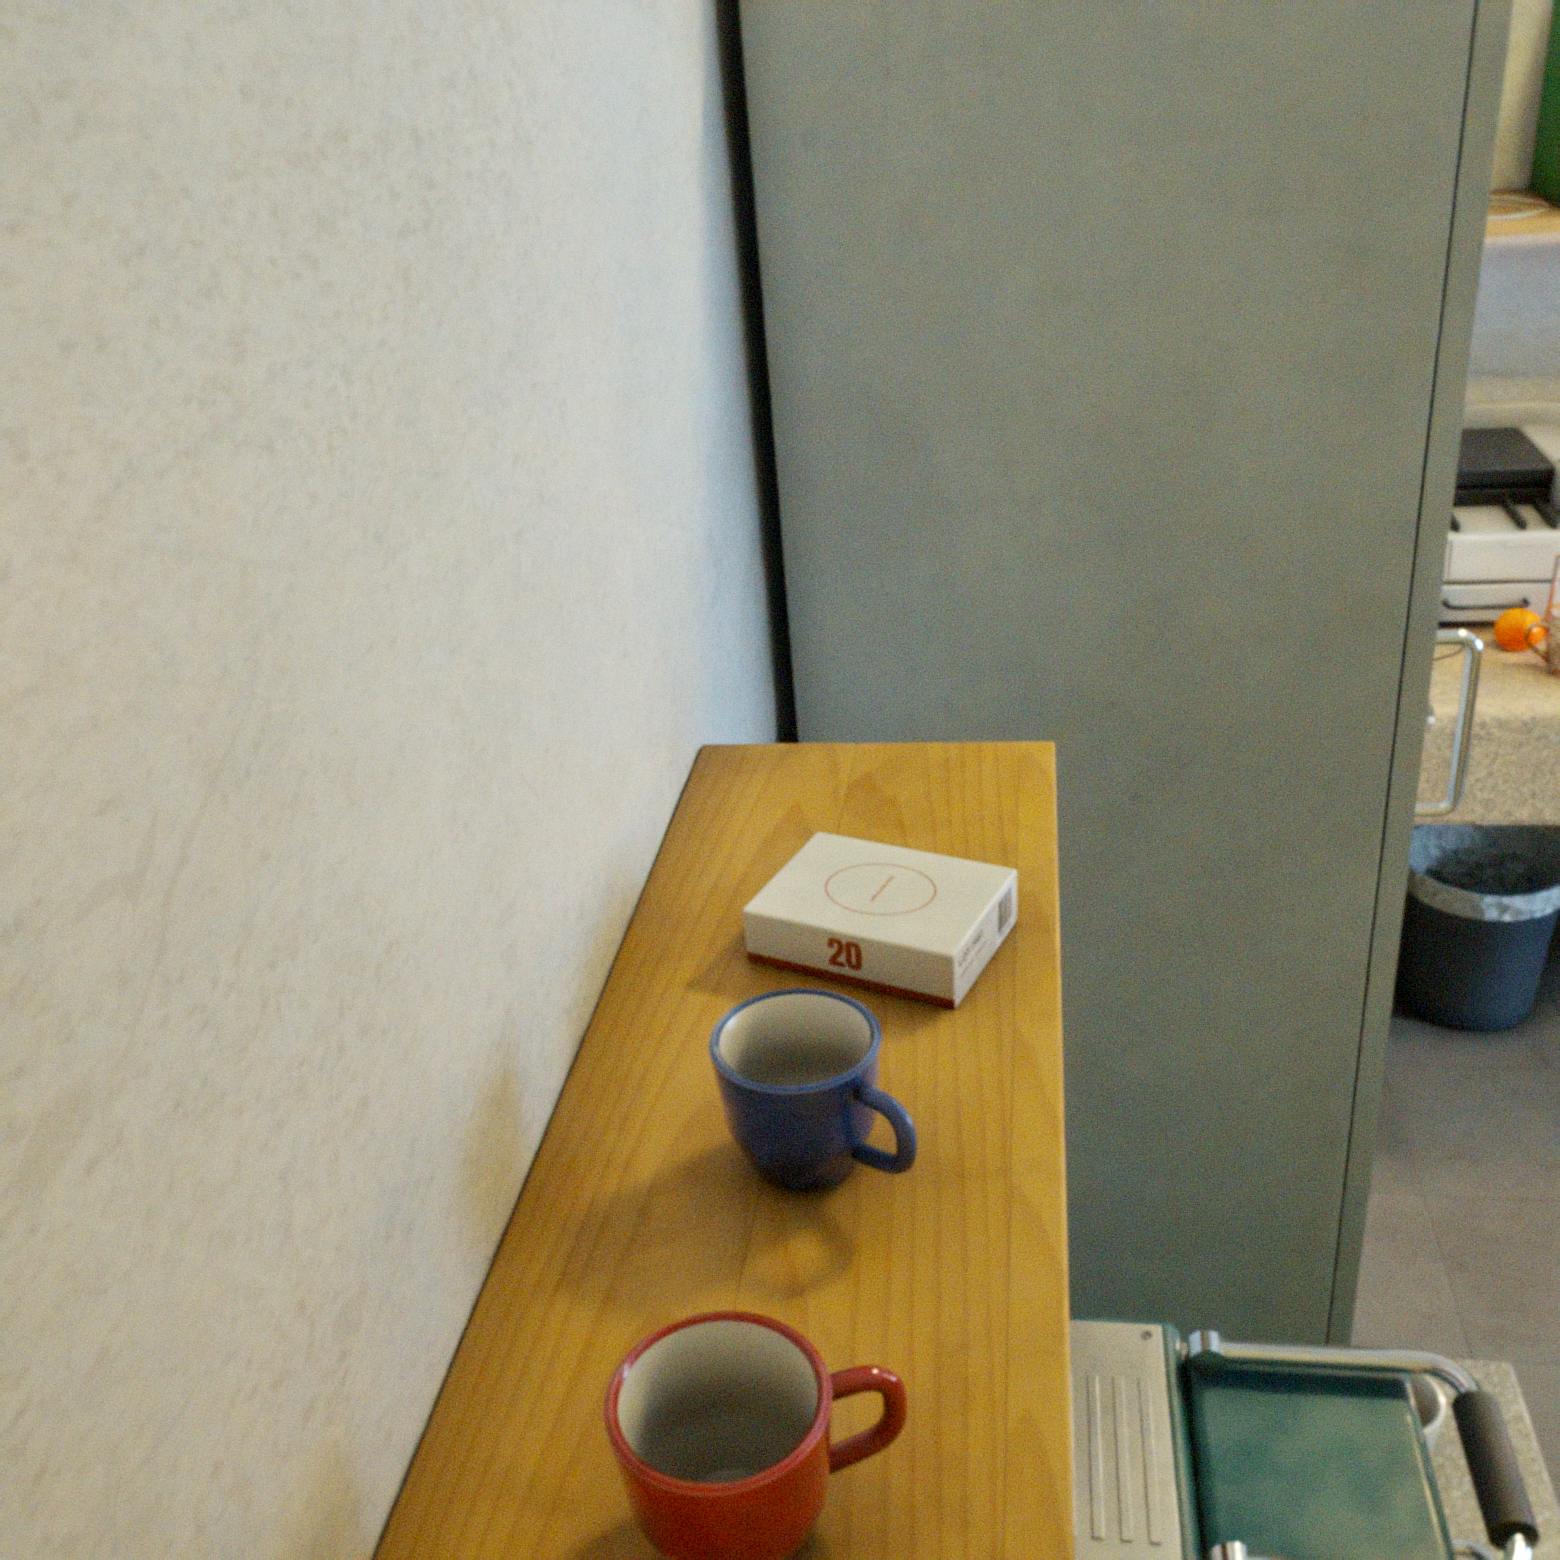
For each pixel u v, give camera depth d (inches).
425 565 19.99
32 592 12.16
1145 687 44.48
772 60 38.41
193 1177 14.45
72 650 12.67
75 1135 12.69
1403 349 39.27
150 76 13.81
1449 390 39.62
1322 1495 27.80
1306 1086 49.89
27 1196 12.08
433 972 20.21
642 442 31.02
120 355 13.34
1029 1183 22.67
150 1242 13.75
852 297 40.73
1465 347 39.10
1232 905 47.29
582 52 27.00
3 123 11.84
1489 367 111.04
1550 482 103.26
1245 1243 53.21
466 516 21.43
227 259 15.12
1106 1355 30.76
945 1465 18.61
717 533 38.29
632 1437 17.47
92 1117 12.91
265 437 15.85
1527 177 105.16
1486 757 92.73
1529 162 104.73
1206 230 38.69
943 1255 21.57
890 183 39.31
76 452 12.73
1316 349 39.58
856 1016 23.02
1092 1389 30.02
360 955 18.03
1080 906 48.11
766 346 41.69
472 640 21.64
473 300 21.73
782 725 47.97
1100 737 45.40
